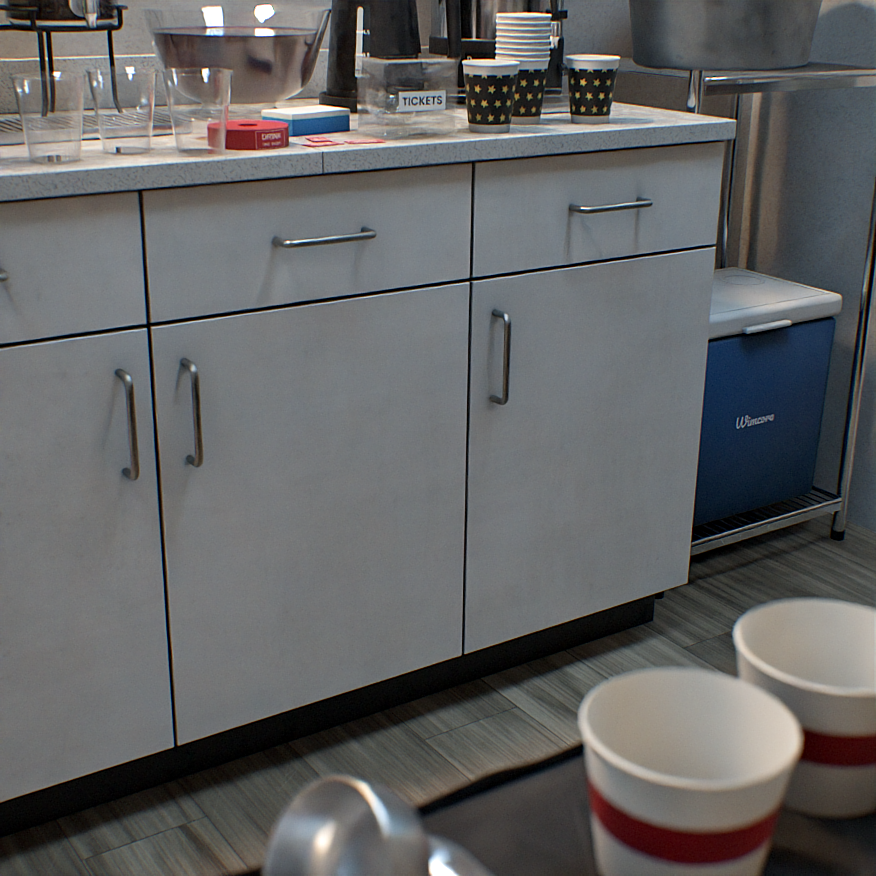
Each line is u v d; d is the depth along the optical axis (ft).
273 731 6.581
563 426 6.746
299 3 7.317
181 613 5.814
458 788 2.174
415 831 1.698
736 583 8.418
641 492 7.207
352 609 6.336
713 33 7.558
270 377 5.713
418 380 6.155
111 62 6.224
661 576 7.500
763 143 9.418
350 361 5.916
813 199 9.133
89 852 5.822
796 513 8.696
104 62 6.756
